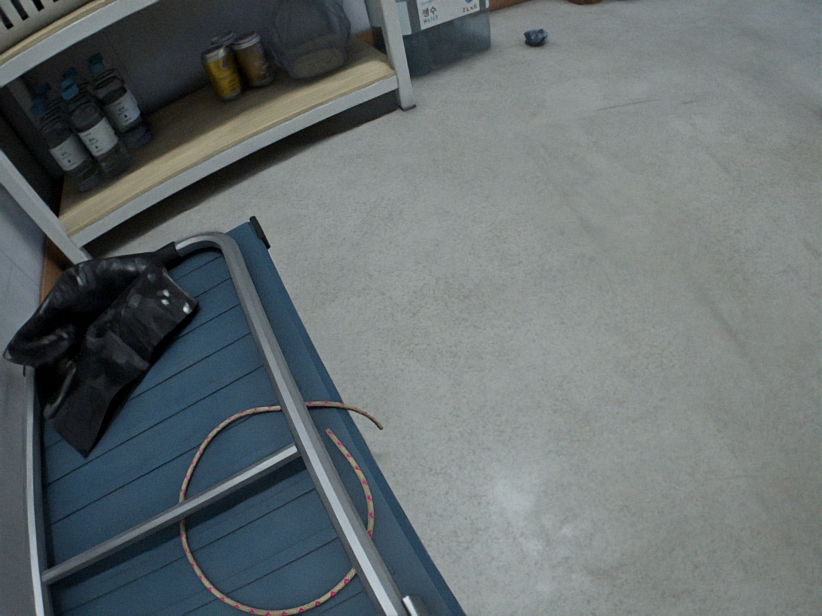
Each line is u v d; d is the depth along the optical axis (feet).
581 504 1.540
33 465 1.335
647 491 1.521
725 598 1.239
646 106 2.924
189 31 3.124
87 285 1.699
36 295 2.356
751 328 1.827
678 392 1.724
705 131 2.688
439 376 1.944
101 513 1.299
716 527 1.390
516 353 1.954
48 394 1.529
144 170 2.782
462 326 2.077
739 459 1.514
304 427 1.279
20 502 1.468
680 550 1.373
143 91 3.241
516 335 2.007
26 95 2.631
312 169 2.980
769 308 1.867
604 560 1.408
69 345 1.626
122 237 2.918
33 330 1.530
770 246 2.071
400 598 0.975
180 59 3.235
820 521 1.300
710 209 2.278
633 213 2.336
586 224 2.335
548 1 4.329
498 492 1.618
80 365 1.570
